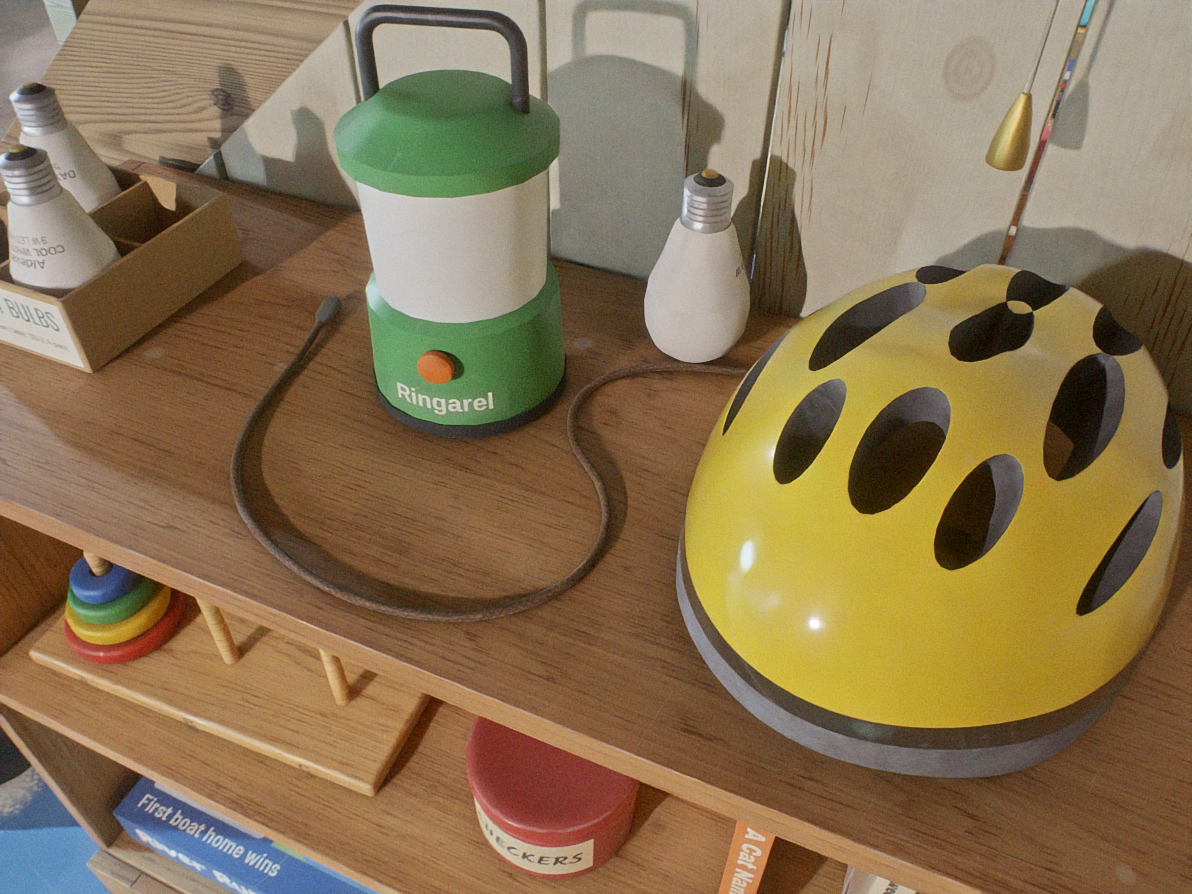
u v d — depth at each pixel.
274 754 0.657
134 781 0.922
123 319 0.536
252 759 0.665
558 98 0.553
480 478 0.467
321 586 0.411
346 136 0.407
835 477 0.300
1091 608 0.308
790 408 0.326
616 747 0.359
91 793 0.868
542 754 0.590
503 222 0.418
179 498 0.454
